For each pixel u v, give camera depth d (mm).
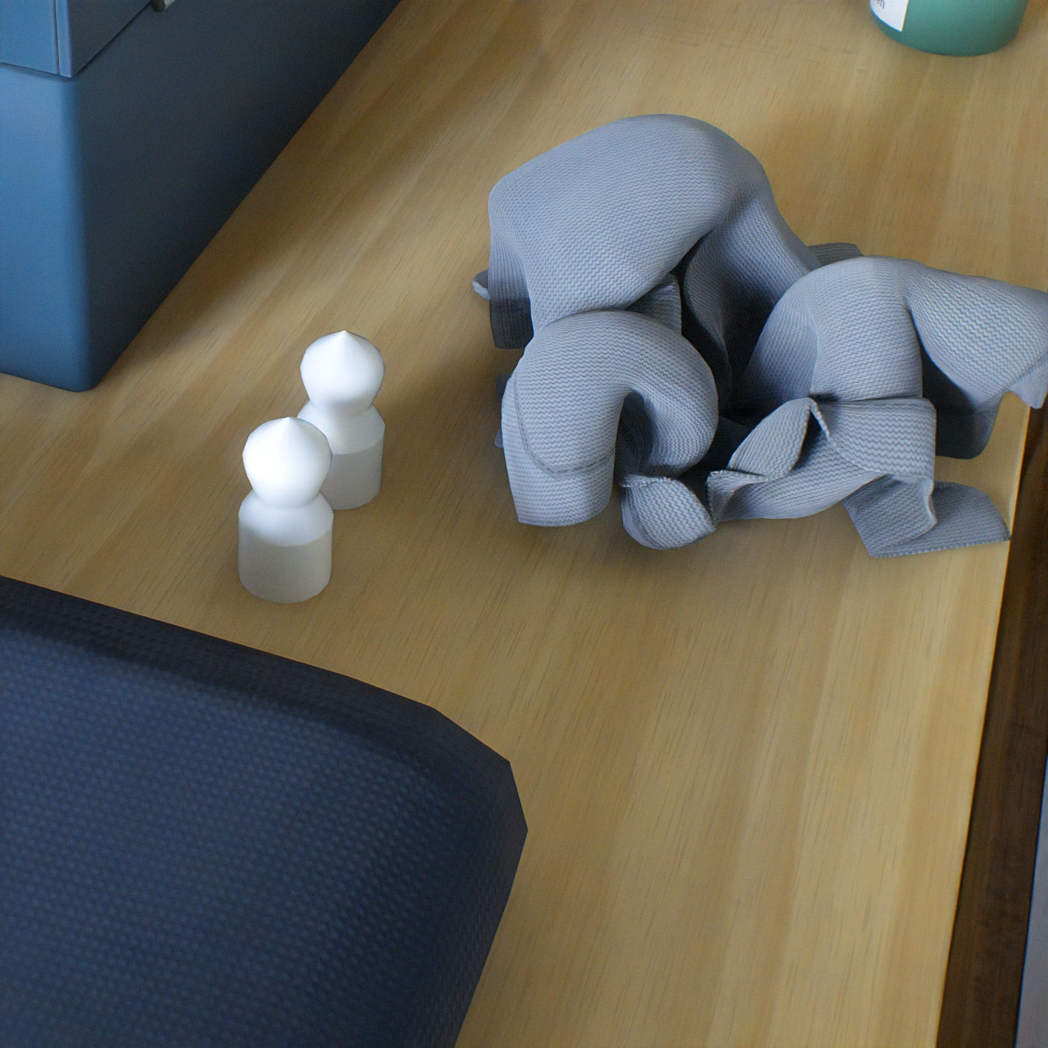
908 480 502
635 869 433
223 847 376
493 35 749
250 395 566
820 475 497
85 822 386
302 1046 344
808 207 656
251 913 364
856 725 469
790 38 754
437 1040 366
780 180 670
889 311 496
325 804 383
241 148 631
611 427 494
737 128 697
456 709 470
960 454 534
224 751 395
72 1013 352
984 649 491
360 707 402
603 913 423
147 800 388
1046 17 775
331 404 507
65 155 512
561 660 484
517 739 462
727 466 508
